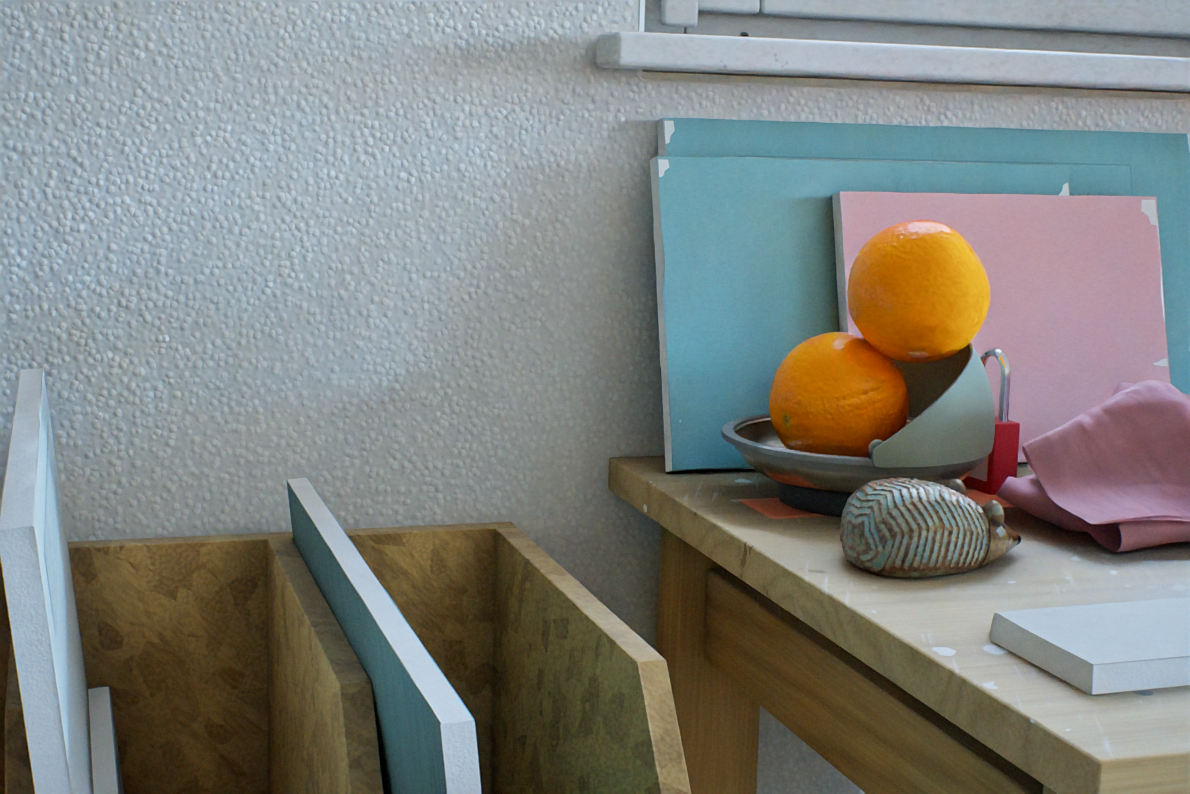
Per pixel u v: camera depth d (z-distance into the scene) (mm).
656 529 1143
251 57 1015
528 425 1104
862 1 1220
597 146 1090
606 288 1106
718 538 928
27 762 717
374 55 1037
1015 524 949
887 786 846
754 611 1006
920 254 939
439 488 1092
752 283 1083
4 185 983
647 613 1151
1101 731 618
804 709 940
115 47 990
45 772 612
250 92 1018
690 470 1069
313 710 852
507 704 1057
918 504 822
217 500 1049
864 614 762
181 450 1037
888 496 828
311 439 1061
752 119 1120
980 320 956
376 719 776
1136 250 1159
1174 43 1328
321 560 904
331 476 1069
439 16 1046
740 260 1082
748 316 1080
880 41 1251
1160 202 1199
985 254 1123
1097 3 1279
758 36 1220
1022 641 704
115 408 1021
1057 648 680
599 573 1135
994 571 844
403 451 1081
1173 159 1205
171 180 1011
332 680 789
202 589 1027
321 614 877
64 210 995
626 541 1138
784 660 965
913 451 908
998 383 1117
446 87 1054
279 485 1059
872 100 1144
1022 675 680
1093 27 1282
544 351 1100
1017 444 1026
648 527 1141
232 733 1046
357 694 769
